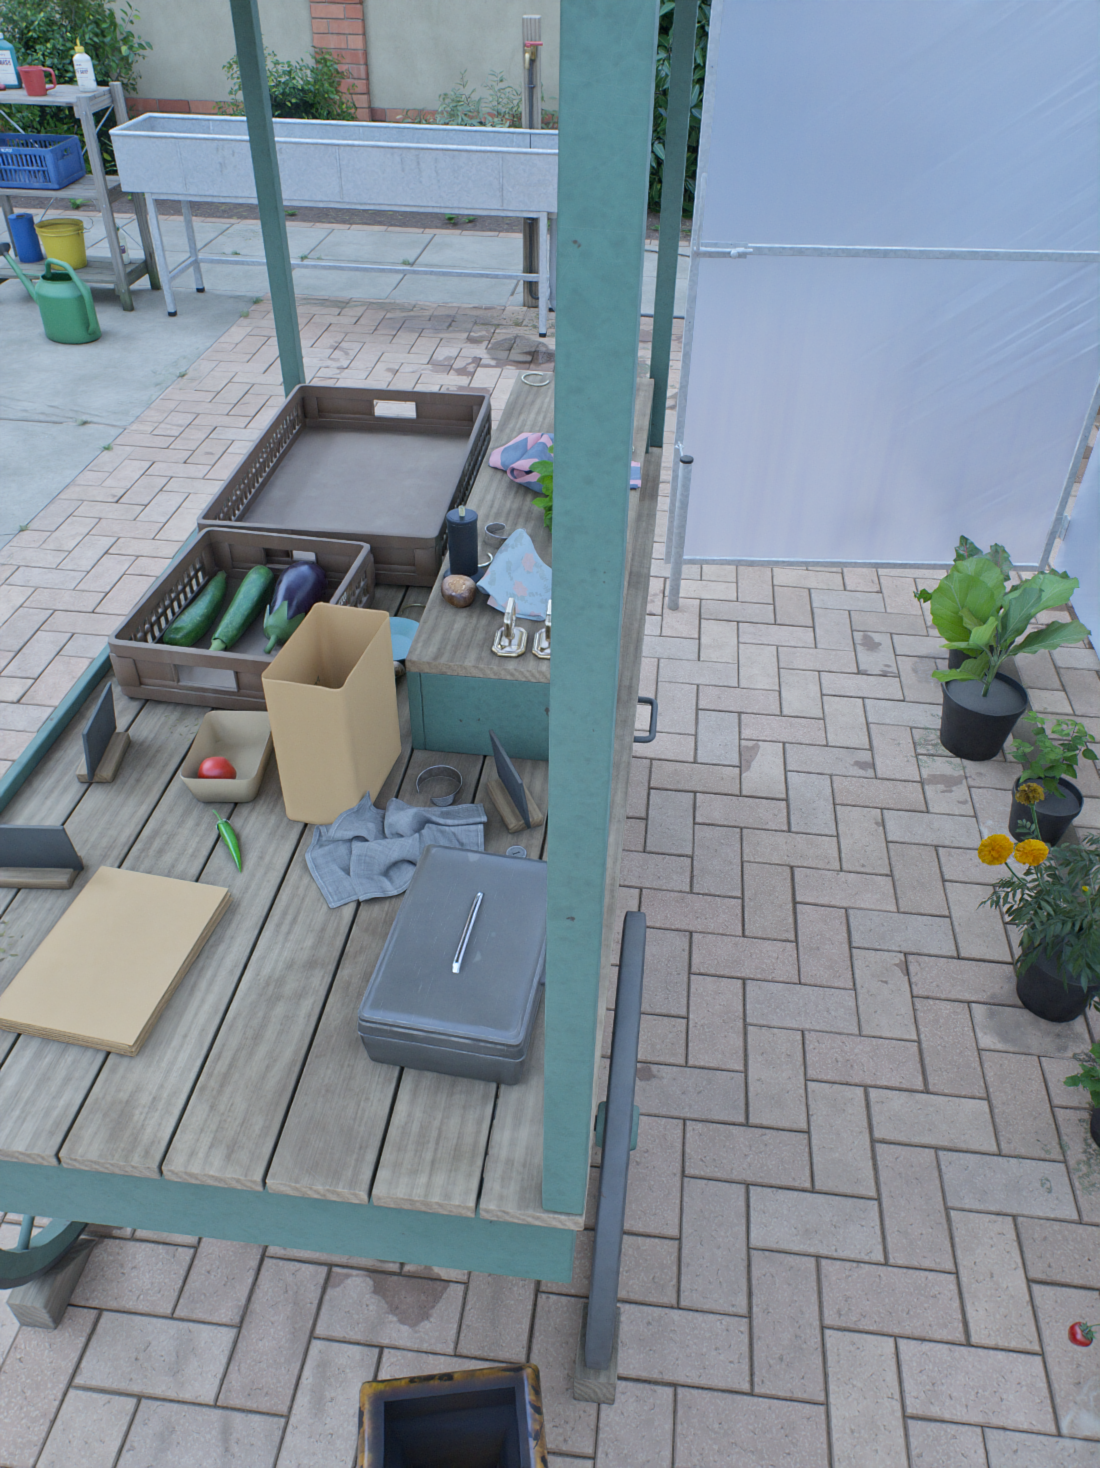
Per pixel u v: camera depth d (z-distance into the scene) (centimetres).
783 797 265.3
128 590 333.4
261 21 736.3
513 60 733.2
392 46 736.4
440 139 499.6
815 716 290.4
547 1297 173.2
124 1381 162.8
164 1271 175.3
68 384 457.5
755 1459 156.3
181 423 429.0
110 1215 114.9
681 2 181.9
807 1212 184.7
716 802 263.7
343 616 140.0
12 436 417.0
